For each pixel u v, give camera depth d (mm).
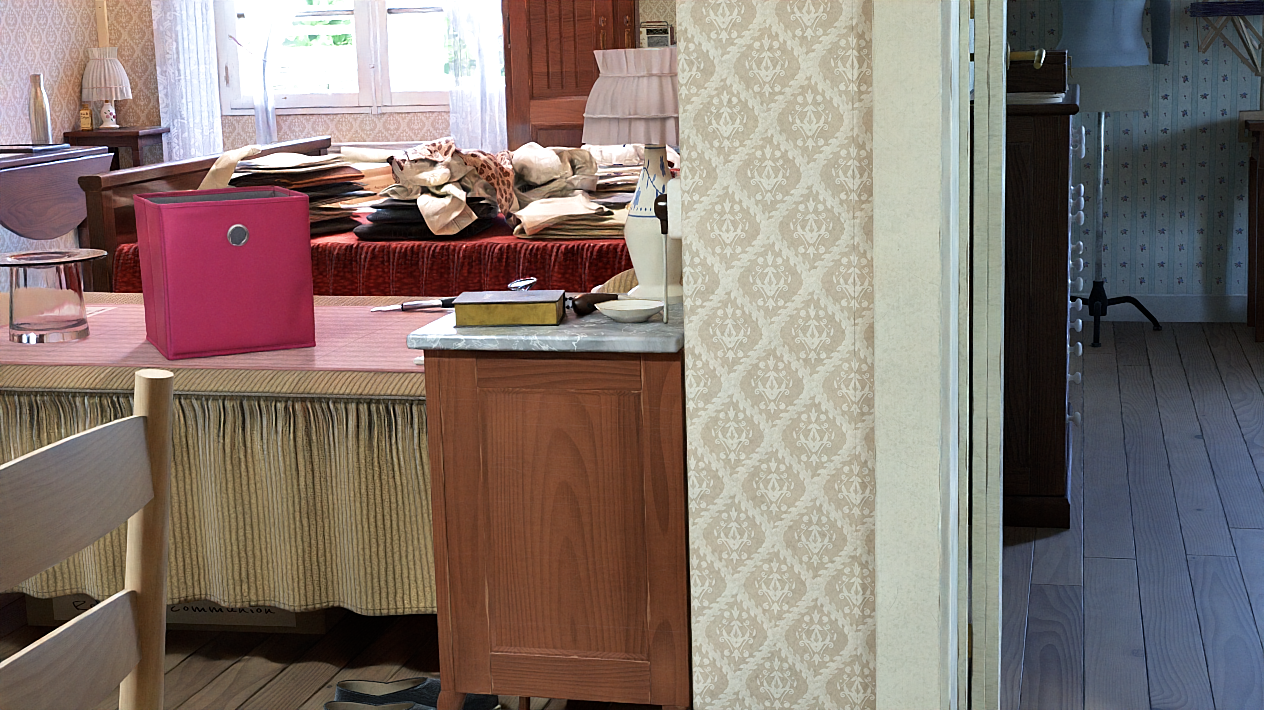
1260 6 5818
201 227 3226
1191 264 6532
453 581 2547
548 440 2481
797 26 2223
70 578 3227
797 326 2292
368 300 3905
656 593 2478
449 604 2556
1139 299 6582
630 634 2504
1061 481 4000
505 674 2555
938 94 2185
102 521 1161
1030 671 3150
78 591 3233
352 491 3037
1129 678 3103
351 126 7543
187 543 3149
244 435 3078
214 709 3091
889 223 2227
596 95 2616
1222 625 3352
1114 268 6599
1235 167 6434
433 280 4575
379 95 7454
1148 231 6546
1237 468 4476
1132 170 6520
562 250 4506
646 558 2472
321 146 6109
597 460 2469
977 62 2387
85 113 7107
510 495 2509
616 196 5152
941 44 2177
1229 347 6048
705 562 2380
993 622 2523
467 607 2550
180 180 5188
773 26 2230
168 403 1252
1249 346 6056
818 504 2329
